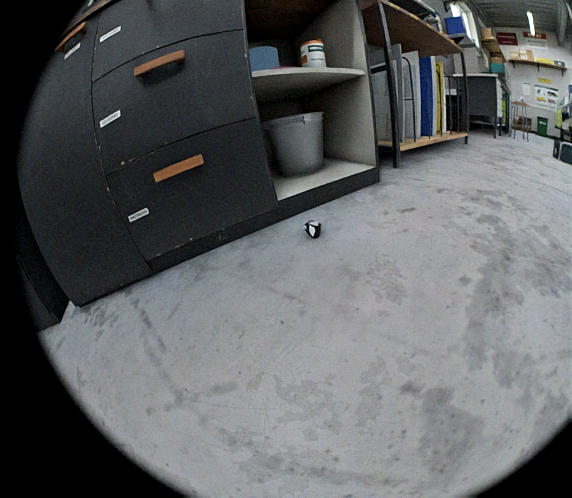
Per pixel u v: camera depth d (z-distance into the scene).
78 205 0.186
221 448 0.075
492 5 1.634
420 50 1.200
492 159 0.959
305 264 0.405
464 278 0.291
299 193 0.600
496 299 0.227
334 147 0.954
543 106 2.731
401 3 0.963
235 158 0.439
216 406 0.135
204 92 0.336
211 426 0.103
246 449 0.084
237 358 0.215
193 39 0.258
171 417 0.089
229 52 0.326
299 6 0.511
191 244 0.449
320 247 0.453
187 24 0.226
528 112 3.343
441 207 0.533
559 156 0.869
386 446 0.091
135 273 0.338
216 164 0.416
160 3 0.139
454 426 0.086
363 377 0.184
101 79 0.140
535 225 0.347
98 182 0.225
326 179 0.684
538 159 0.932
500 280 0.256
